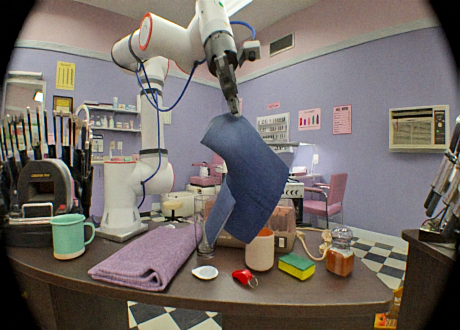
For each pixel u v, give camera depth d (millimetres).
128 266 483
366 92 2903
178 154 4736
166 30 499
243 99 4894
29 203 628
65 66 3241
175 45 526
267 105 4336
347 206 3137
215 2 503
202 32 493
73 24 3266
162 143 867
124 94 3935
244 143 416
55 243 528
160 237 676
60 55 3176
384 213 2733
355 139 3042
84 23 3385
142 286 452
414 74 2415
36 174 640
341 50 3163
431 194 702
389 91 2666
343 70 3153
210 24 476
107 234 705
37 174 642
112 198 715
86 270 503
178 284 482
